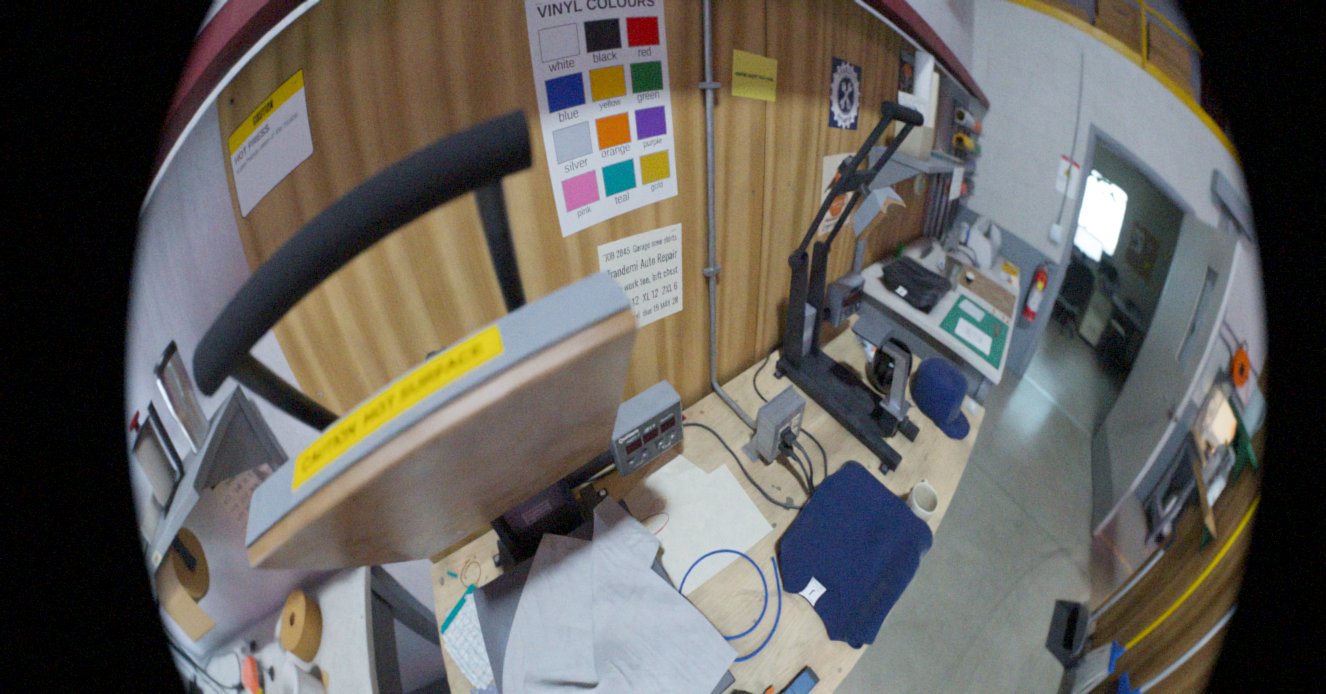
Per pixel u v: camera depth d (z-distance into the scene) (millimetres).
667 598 521
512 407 194
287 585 334
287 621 254
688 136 662
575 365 206
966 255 1720
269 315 73
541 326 202
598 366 232
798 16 641
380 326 421
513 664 419
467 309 534
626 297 223
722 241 862
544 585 527
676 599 520
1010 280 1530
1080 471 1379
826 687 501
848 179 675
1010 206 1797
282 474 103
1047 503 1324
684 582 679
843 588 625
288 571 339
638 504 821
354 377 408
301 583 378
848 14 716
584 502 792
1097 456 1311
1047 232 1556
